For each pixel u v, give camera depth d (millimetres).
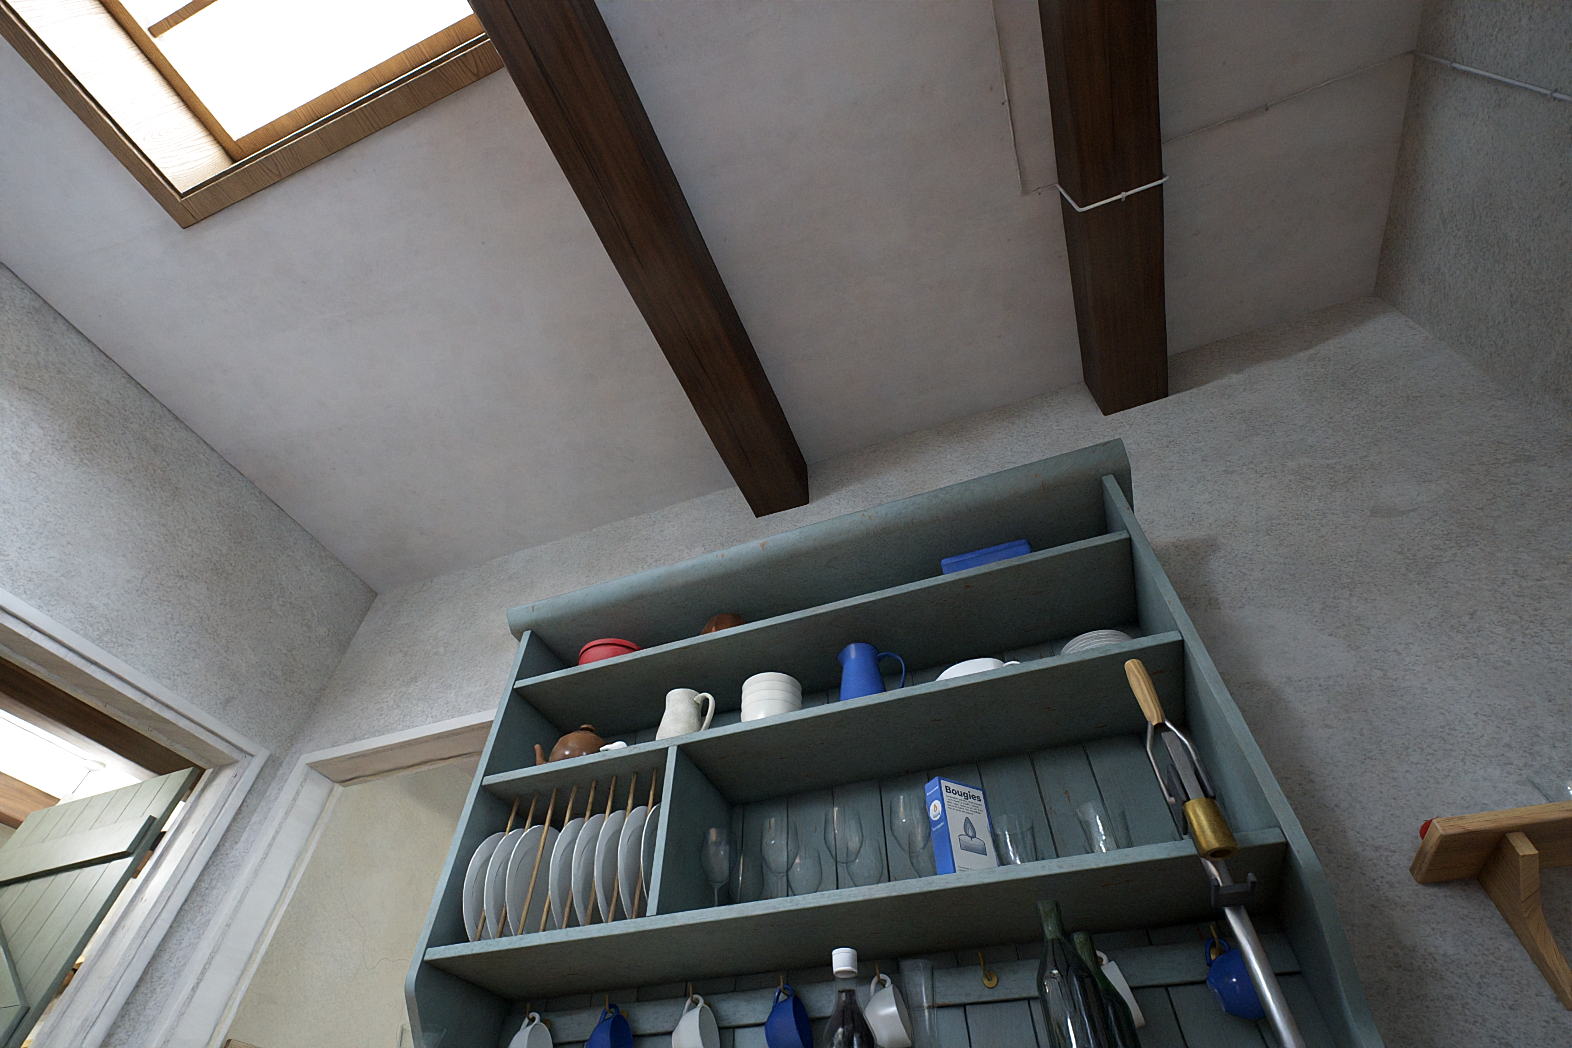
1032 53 1700
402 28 1926
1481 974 1044
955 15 1652
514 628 1922
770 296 2111
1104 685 1320
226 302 2138
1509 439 1616
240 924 2064
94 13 1822
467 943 1328
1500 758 1214
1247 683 1453
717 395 2098
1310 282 2071
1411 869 1140
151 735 2183
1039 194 1908
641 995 1425
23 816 3263
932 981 1244
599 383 2315
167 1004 1877
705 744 1468
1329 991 978
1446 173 1701
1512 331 1642
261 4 1892
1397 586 1478
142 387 2338
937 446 2335
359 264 2057
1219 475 1840
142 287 2108
